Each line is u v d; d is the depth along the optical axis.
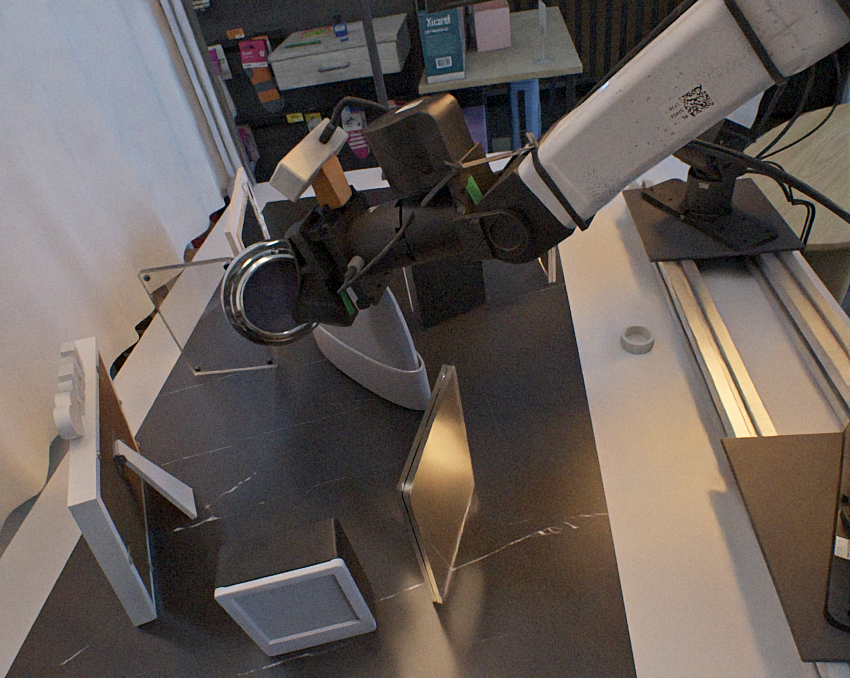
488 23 1.906
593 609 0.471
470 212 0.413
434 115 0.386
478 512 0.560
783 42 0.251
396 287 0.875
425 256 0.460
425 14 1.658
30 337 0.701
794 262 0.697
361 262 0.474
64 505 0.660
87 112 0.822
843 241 1.352
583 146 0.335
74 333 0.765
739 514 0.510
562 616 0.471
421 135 0.398
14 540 0.632
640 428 0.602
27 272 0.694
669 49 0.281
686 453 0.569
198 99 1.139
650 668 0.430
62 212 0.781
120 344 0.870
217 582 0.417
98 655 0.513
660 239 0.773
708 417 0.596
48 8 0.753
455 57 1.732
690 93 0.288
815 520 0.447
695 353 0.631
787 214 1.474
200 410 0.743
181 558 0.578
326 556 0.418
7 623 0.553
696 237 0.762
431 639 0.476
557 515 0.543
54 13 0.768
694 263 0.794
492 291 0.825
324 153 0.451
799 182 0.427
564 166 0.347
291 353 0.799
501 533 0.539
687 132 0.302
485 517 0.555
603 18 3.126
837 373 0.560
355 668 0.469
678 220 0.800
